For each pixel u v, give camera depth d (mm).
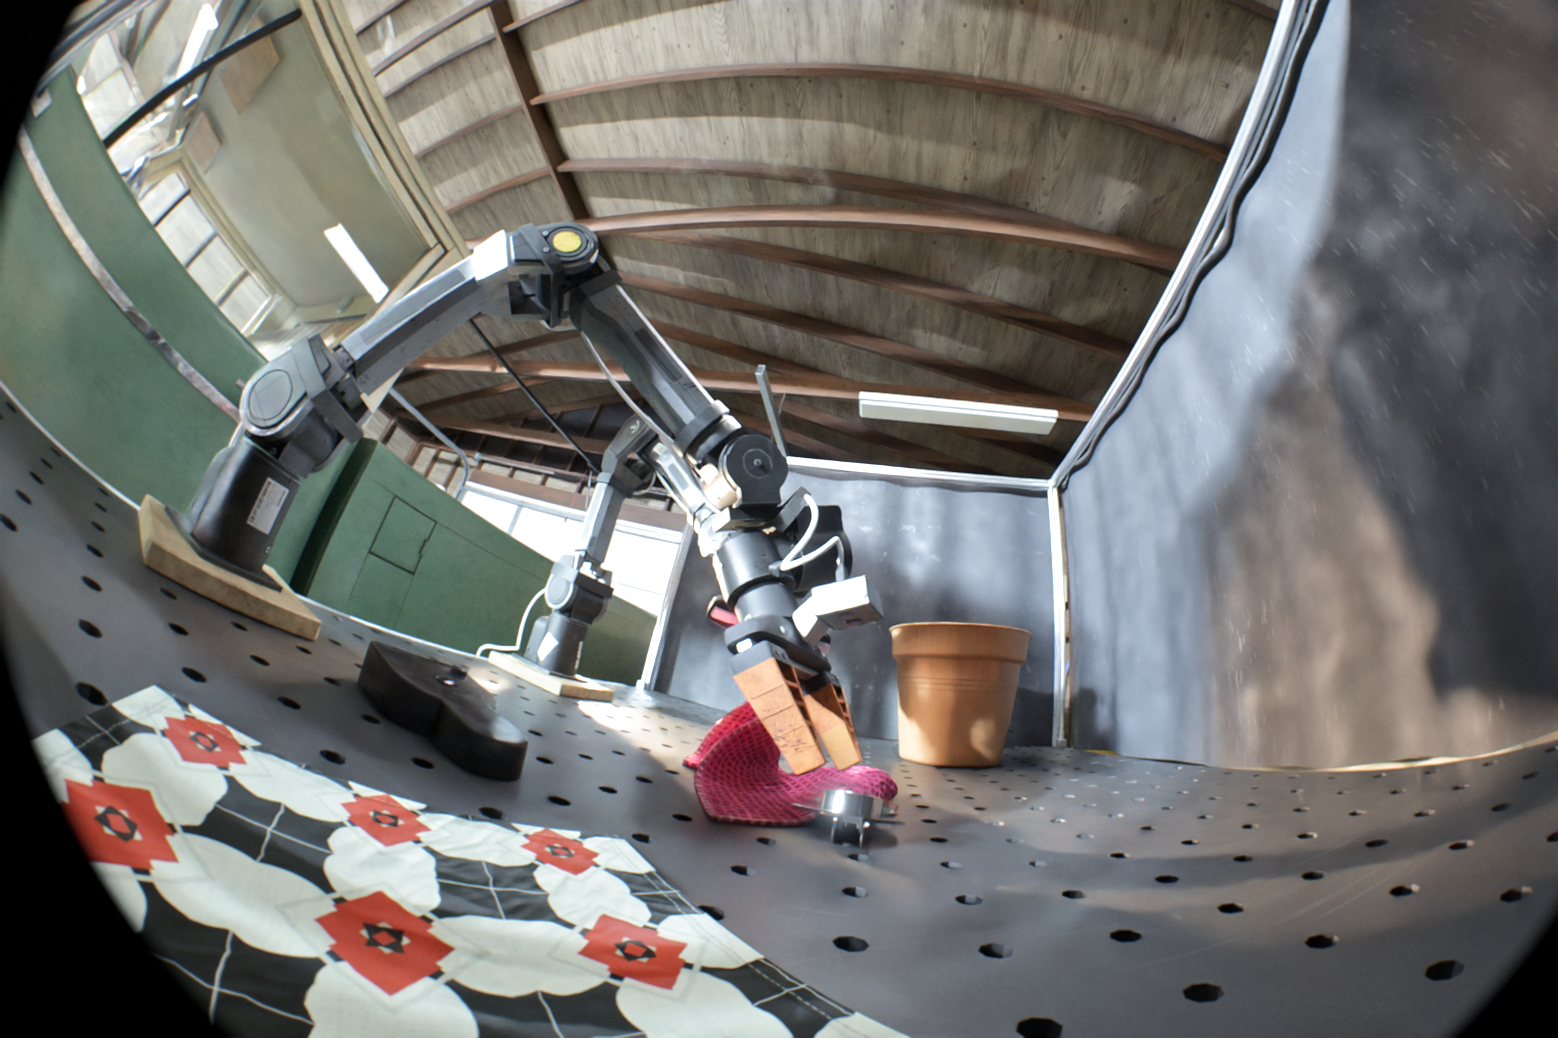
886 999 60
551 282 336
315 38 305
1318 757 202
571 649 515
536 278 359
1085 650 787
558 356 4695
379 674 150
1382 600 203
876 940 92
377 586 684
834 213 1780
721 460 364
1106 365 2435
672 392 368
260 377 153
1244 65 949
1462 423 139
